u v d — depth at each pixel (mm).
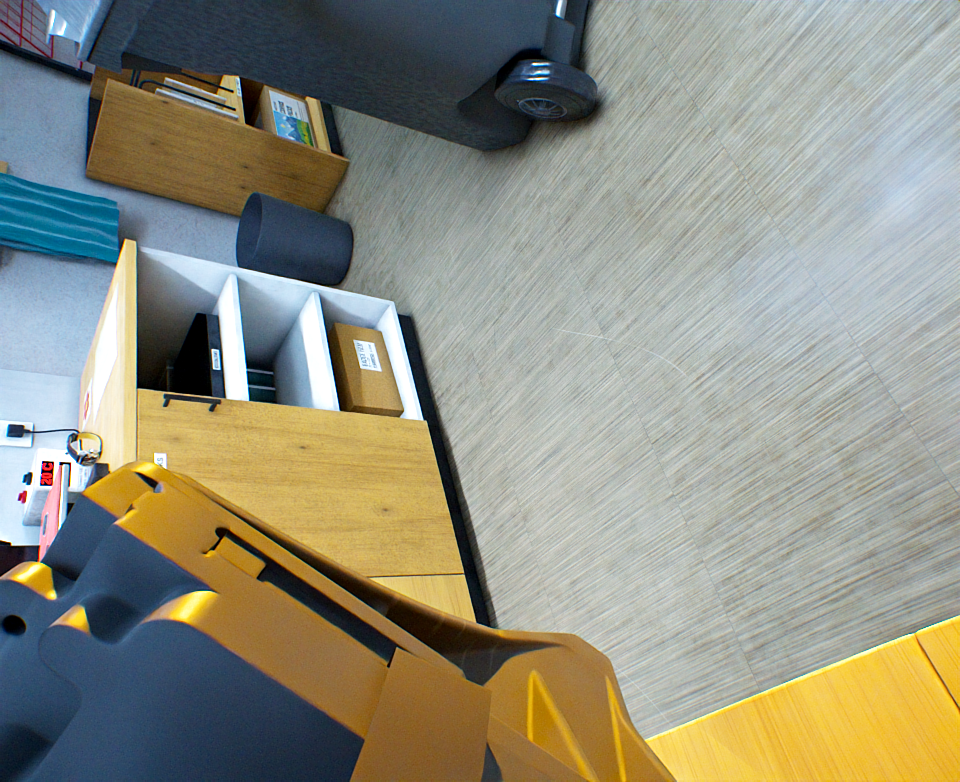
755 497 1327
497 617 1895
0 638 76
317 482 1798
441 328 2307
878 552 1140
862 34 1271
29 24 3192
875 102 1235
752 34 1460
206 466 1663
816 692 289
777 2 1422
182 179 2948
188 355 2245
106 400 1852
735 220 1438
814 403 1257
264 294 2202
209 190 3022
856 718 276
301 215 2836
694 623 1401
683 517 1452
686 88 1586
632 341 1623
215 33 1553
